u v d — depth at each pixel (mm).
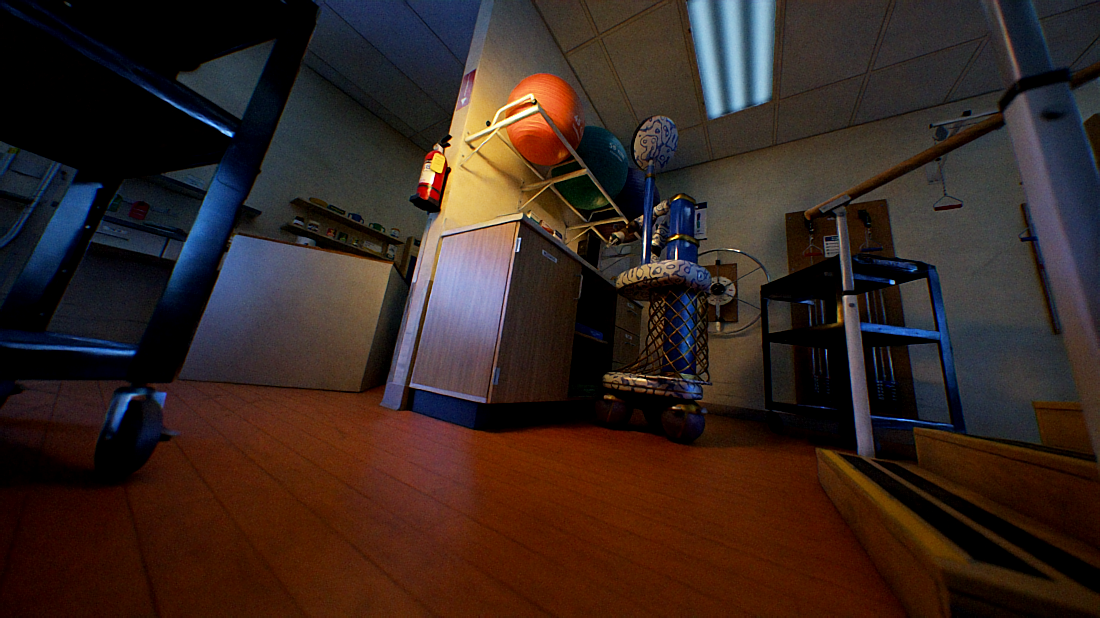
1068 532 427
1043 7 1937
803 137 3101
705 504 652
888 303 2453
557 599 334
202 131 653
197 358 1483
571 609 322
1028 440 1959
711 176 3526
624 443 1165
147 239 1854
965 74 2362
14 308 737
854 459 808
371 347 1745
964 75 2370
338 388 1651
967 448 630
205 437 710
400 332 1462
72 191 803
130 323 2072
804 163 3054
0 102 633
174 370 551
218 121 593
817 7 2064
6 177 1741
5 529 344
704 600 359
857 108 2732
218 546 356
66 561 309
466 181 1662
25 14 414
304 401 1267
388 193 3564
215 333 1522
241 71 2559
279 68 680
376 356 1886
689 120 3060
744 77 2576
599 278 1880
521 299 1238
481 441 956
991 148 2391
